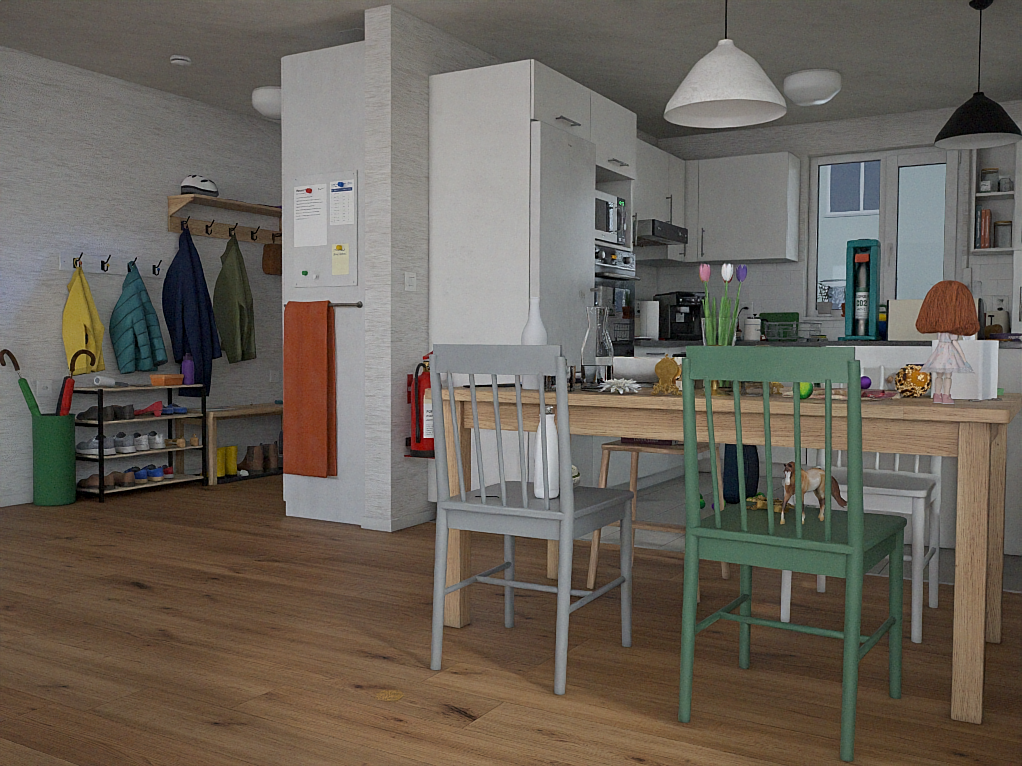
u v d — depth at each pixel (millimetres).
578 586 3478
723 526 2247
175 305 5986
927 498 2978
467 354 2478
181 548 4078
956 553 2242
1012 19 4522
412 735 2153
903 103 6108
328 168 4647
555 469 2626
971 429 2217
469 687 2454
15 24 4672
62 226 5339
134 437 5582
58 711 2281
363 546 4138
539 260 4370
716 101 3008
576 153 4663
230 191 6397
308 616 3080
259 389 6676
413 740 2126
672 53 5081
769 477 2130
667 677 2536
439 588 2584
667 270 7201
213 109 6251
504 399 2798
